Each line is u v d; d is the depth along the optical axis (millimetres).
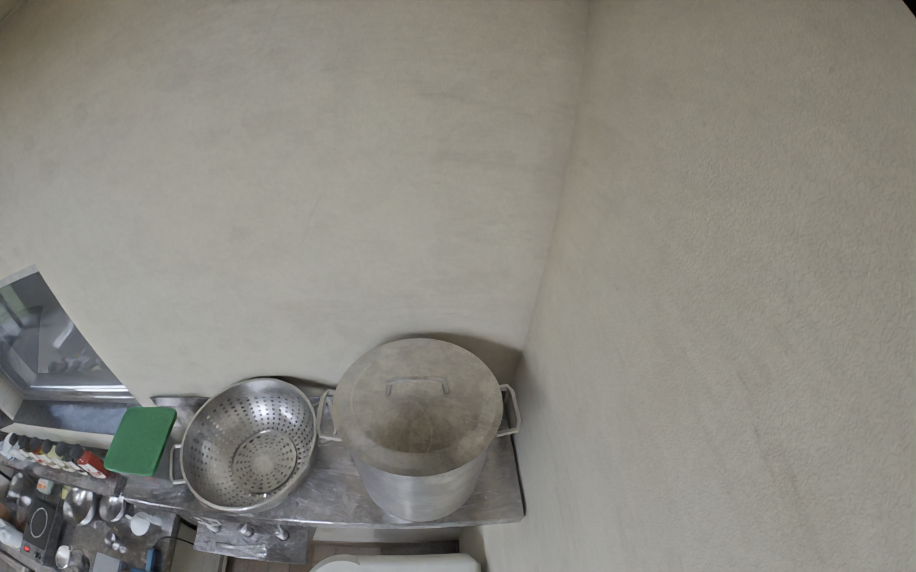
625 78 235
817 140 78
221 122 344
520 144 397
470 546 1514
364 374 564
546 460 572
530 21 265
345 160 411
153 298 559
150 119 314
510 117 368
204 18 226
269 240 497
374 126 377
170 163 373
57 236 409
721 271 185
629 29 195
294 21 257
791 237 119
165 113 314
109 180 365
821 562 87
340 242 511
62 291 506
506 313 633
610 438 360
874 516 61
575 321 449
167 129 332
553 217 482
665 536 244
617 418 346
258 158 394
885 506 55
